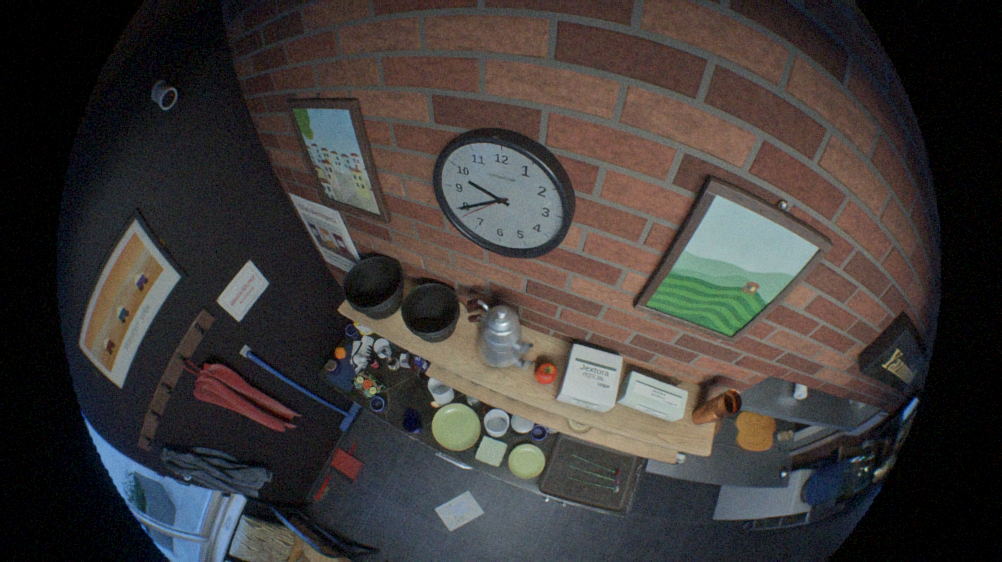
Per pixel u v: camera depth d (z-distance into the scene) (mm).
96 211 233
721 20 223
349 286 987
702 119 341
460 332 988
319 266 1400
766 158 321
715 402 668
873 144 159
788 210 351
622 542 1499
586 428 998
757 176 350
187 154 573
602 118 418
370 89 538
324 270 1444
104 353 275
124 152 306
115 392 298
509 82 432
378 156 682
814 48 155
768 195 358
